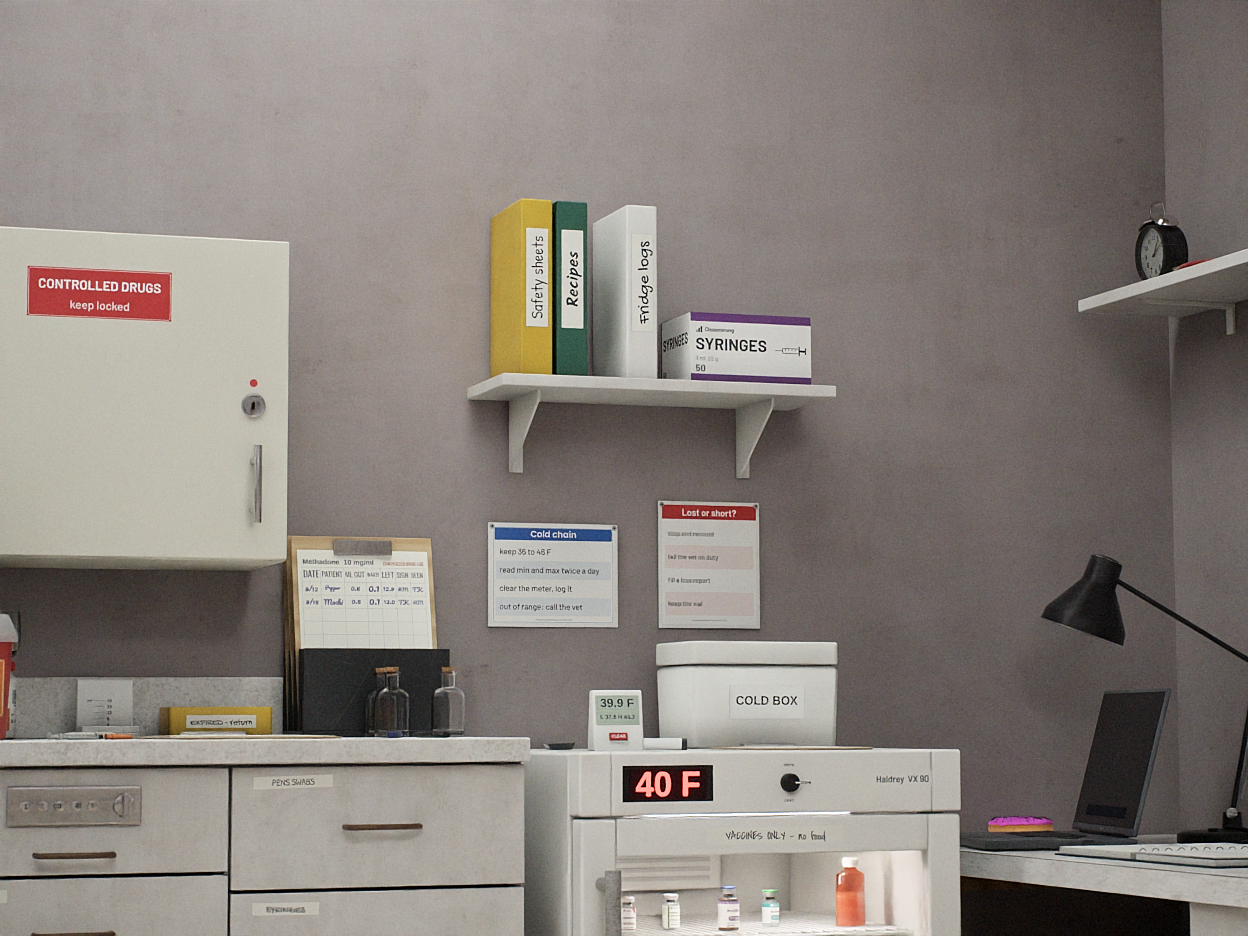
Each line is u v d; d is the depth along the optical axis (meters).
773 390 4.284
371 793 3.668
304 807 3.637
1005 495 4.623
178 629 4.146
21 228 3.858
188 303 3.925
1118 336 4.723
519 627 4.322
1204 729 4.608
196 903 3.579
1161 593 4.703
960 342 4.623
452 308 4.336
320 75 4.301
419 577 4.196
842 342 4.551
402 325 4.306
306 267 4.264
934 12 4.666
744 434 4.432
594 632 4.362
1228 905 3.402
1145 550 4.701
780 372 4.323
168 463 3.894
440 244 4.339
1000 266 4.661
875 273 4.583
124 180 4.184
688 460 4.442
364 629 4.140
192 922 3.575
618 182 4.448
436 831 3.693
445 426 4.313
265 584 4.196
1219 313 4.601
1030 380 4.659
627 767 3.721
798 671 4.199
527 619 4.320
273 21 4.284
